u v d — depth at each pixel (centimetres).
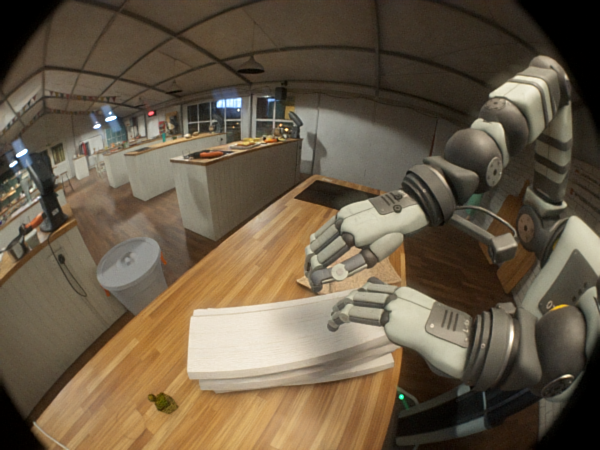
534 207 17.2
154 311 40.8
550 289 10.7
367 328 26.8
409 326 11.4
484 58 86.5
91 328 88.5
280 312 29.0
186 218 224.1
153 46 191.2
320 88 337.9
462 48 97.0
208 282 51.9
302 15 145.5
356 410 26.0
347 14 128.1
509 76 78.5
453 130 262.4
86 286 86.2
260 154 245.6
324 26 161.6
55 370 45.9
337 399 28.3
